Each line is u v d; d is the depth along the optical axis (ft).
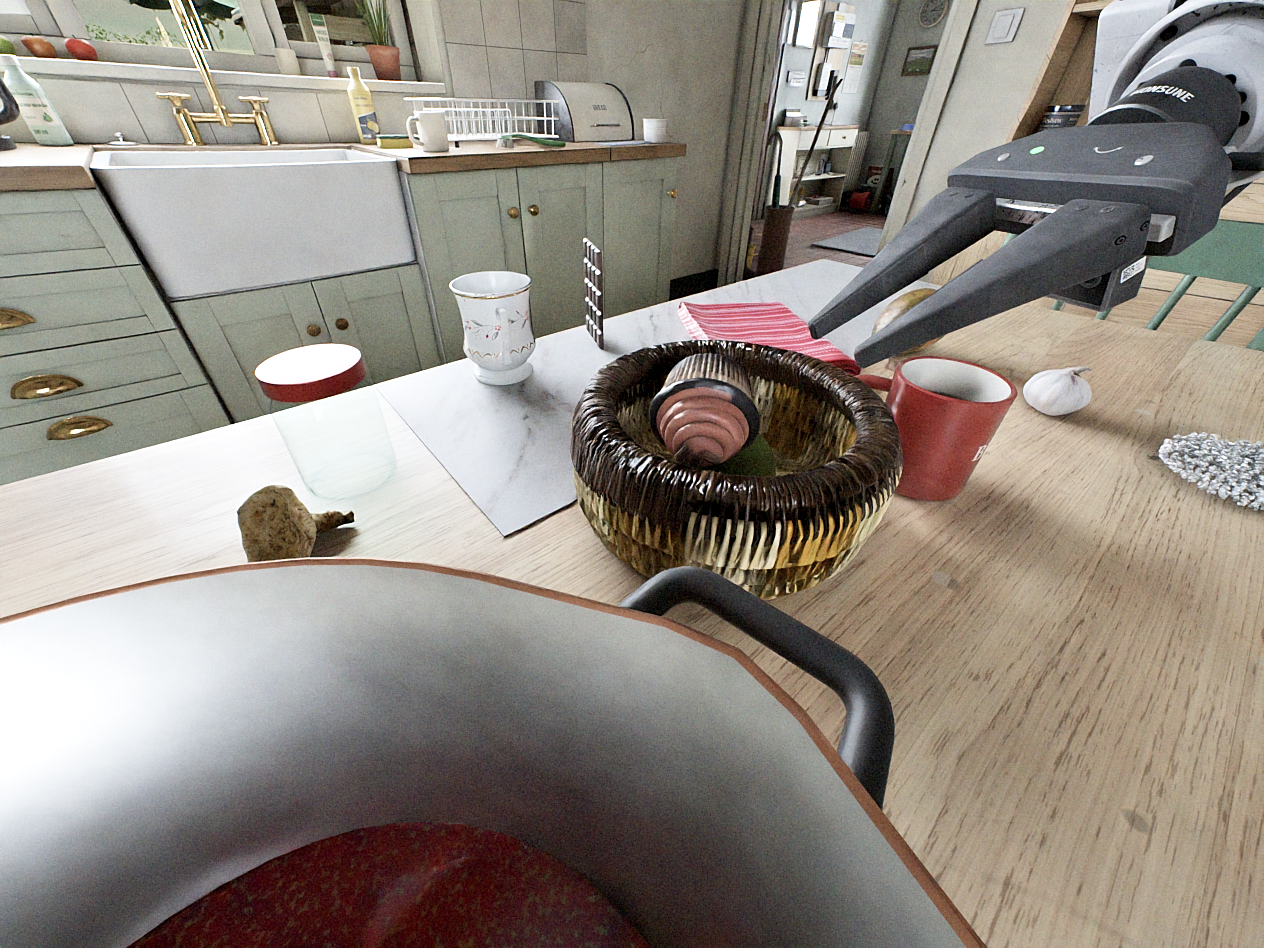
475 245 4.979
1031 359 2.021
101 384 3.684
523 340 1.731
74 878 0.498
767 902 0.386
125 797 0.498
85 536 1.156
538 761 0.537
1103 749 0.794
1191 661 0.923
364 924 0.563
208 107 4.667
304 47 5.551
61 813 0.473
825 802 0.326
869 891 0.302
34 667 0.423
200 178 3.555
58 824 0.475
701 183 8.967
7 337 3.296
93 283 3.417
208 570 0.444
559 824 0.576
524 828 0.607
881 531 1.193
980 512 1.252
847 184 19.691
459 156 4.387
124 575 1.062
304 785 0.578
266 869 0.603
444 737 0.560
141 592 0.433
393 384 1.784
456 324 5.203
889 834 0.288
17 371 3.389
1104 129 0.856
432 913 0.570
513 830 0.618
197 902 0.579
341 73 5.773
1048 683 0.881
